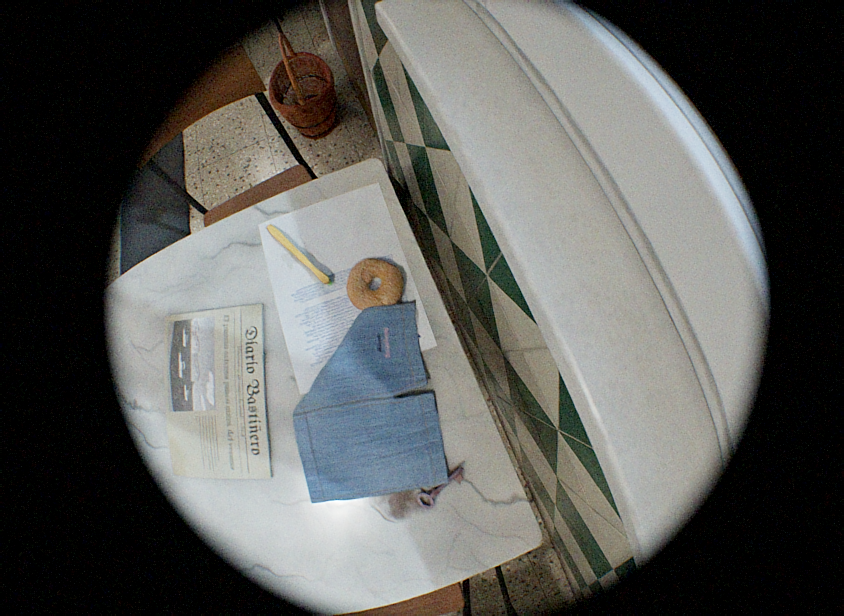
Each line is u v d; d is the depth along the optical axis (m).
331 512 0.397
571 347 0.209
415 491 0.405
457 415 0.427
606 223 0.228
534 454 0.741
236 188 1.308
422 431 0.419
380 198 0.491
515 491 0.407
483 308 0.656
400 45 0.270
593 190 0.234
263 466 0.402
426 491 0.406
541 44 0.190
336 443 0.413
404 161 0.877
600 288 0.218
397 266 0.469
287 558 0.380
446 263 0.889
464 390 0.434
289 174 0.822
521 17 0.192
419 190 0.833
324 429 0.418
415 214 1.109
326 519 0.395
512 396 0.729
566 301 0.215
